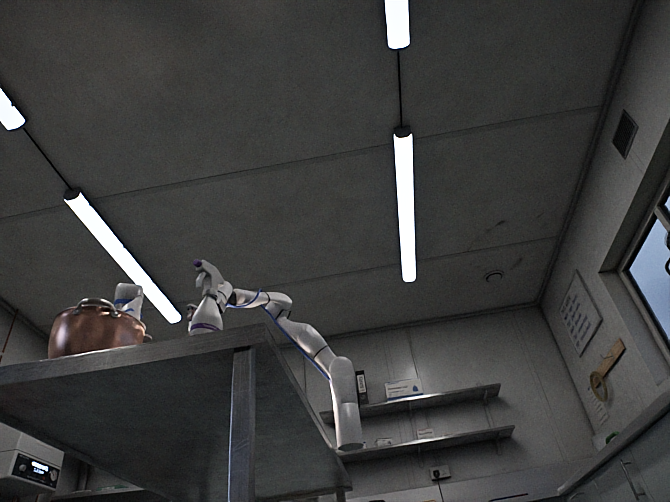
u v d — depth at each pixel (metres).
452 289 4.094
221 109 2.457
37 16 1.976
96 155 2.591
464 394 3.826
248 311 4.008
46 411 1.078
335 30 2.196
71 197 2.700
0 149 2.476
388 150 2.794
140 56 2.184
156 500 3.812
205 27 2.116
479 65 2.420
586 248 3.301
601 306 3.224
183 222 3.080
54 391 1.000
